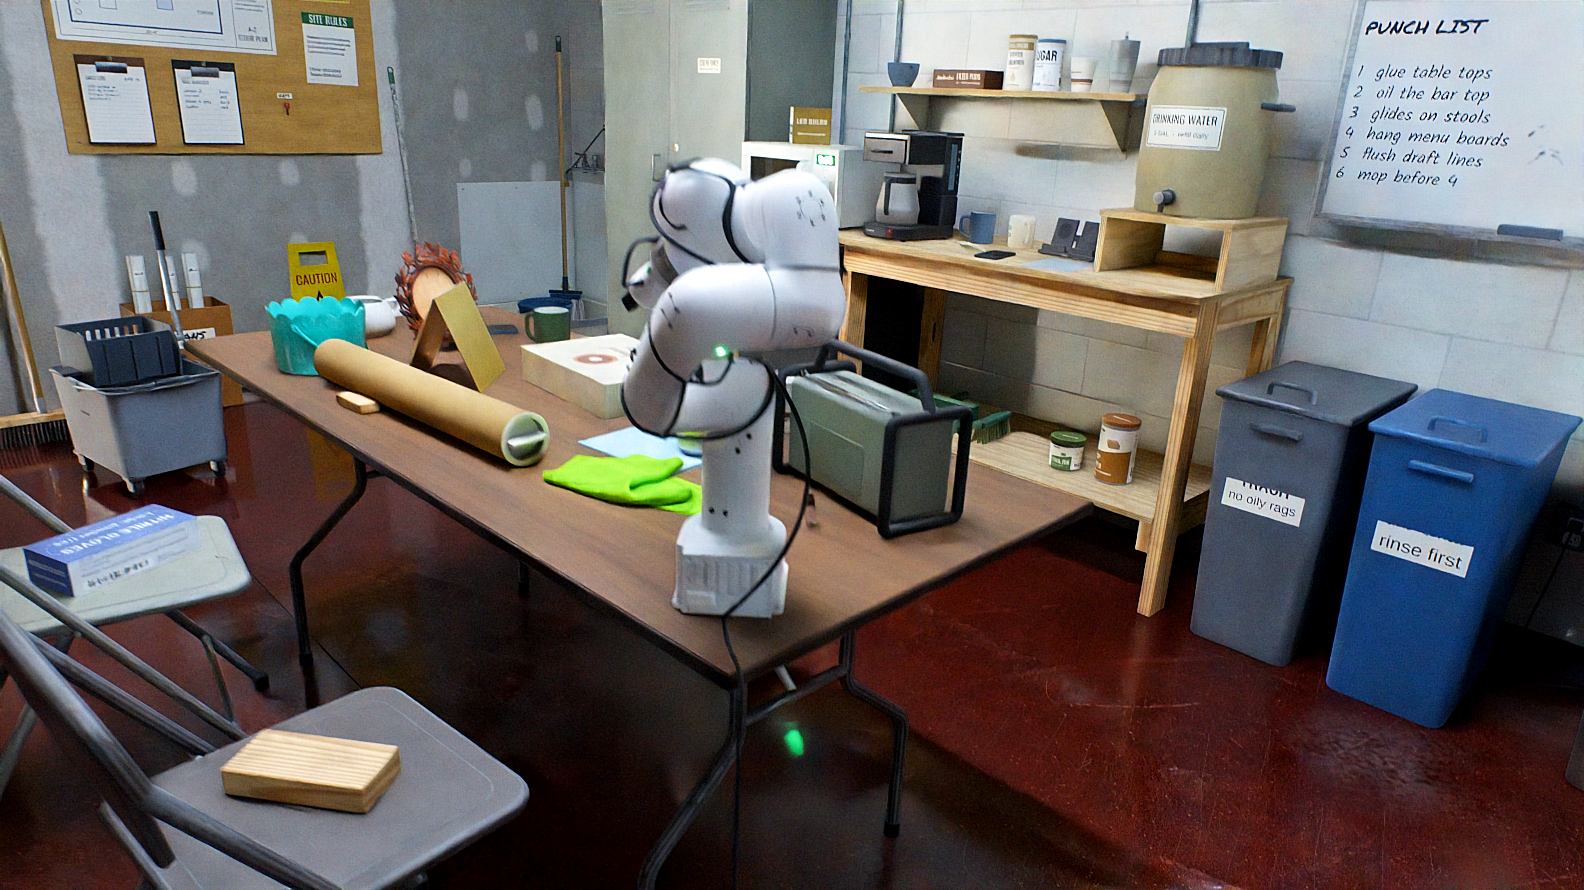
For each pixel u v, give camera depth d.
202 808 1.230
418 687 2.282
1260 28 2.760
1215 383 3.047
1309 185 2.750
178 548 1.863
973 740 2.185
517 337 2.395
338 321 1.996
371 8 4.398
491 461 1.589
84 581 1.716
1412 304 2.629
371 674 2.323
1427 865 1.876
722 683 1.037
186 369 3.465
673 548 1.312
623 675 2.367
